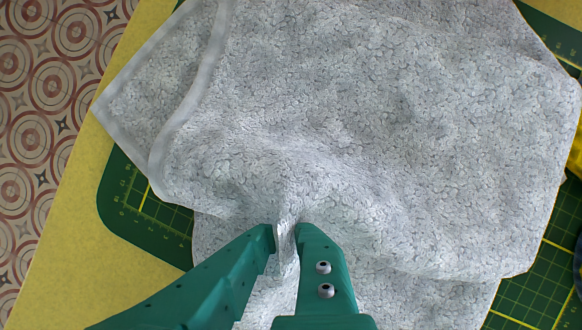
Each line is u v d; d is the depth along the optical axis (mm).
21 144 958
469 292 135
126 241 174
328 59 134
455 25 141
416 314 139
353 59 131
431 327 136
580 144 139
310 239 99
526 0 164
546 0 164
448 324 135
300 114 138
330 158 128
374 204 111
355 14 129
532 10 161
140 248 174
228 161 110
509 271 116
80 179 174
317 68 136
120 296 175
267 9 136
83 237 175
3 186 963
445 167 128
